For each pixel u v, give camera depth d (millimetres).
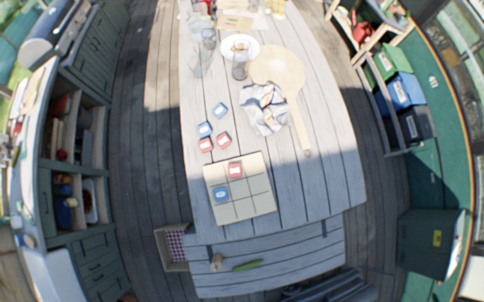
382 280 1164
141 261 1221
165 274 1208
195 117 724
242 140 708
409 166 1416
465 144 589
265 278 843
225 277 839
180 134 1471
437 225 724
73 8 658
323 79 784
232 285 827
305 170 688
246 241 890
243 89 703
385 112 1392
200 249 873
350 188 674
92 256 831
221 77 767
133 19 1822
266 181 663
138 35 1735
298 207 657
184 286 1190
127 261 1210
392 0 826
